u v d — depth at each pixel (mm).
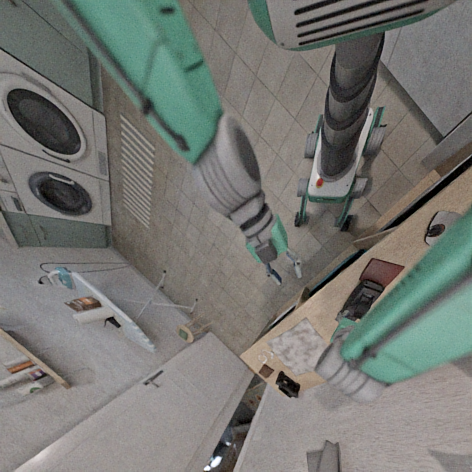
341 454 462
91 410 1188
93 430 1056
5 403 981
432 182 792
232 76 938
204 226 1503
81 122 1280
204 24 881
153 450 1188
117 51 100
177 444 1301
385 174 888
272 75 874
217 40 891
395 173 872
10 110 1031
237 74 926
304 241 1222
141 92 115
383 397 495
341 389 183
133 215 1784
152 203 1610
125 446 1108
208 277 1804
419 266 108
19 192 1306
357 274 477
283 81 869
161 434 1272
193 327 2296
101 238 2023
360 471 398
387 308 117
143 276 2274
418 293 93
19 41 922
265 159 1069
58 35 987
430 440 345
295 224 1116
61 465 906
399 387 480
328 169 654
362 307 446
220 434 1585
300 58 809
